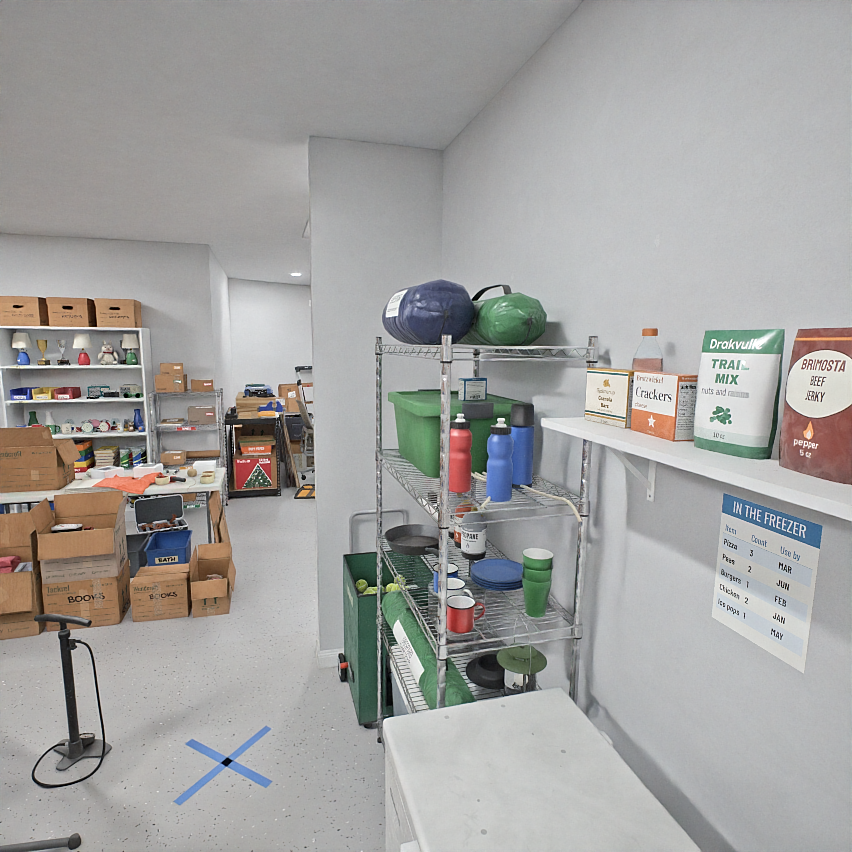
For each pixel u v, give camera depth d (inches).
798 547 39.14
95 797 86.14
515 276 81.57
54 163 122.11
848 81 34.79
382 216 110.08
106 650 126.86
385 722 55.13
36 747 96.56
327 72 79.65
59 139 107.38
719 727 46.75
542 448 75.31
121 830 80.39
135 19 66.89
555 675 73.94
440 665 60.03
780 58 39.24
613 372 49.81
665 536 52.37
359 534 118.84
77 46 73.18
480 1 62.75
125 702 108.75
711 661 47.36
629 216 55.89
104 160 119.75
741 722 44.51
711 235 45.80
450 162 107.52
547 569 64.72
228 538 182.11
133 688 113.13
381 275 111.79
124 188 141.83
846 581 35.97
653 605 54.36
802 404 32.27
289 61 76.61
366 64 77.25
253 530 207.91
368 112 93.42
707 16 45.43
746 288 42.66
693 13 46.86
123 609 141.84
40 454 151.74
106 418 221.66
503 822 43.64
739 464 34.53
